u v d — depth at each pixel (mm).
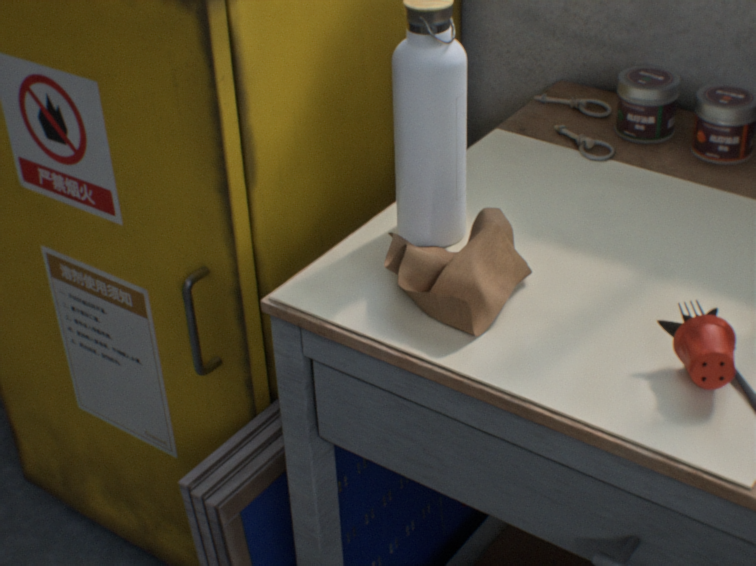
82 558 2004
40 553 2016
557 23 1573
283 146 1401
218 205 1374
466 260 1137
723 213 1281
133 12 1297
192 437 1661
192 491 1418
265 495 1460
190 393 1608
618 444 987
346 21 1426
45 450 1963
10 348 1859
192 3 1235
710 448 972
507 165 1387
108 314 1633
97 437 1830
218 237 1403
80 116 1448
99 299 1628
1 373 1921
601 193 1325
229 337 1489
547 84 1630
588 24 1546
